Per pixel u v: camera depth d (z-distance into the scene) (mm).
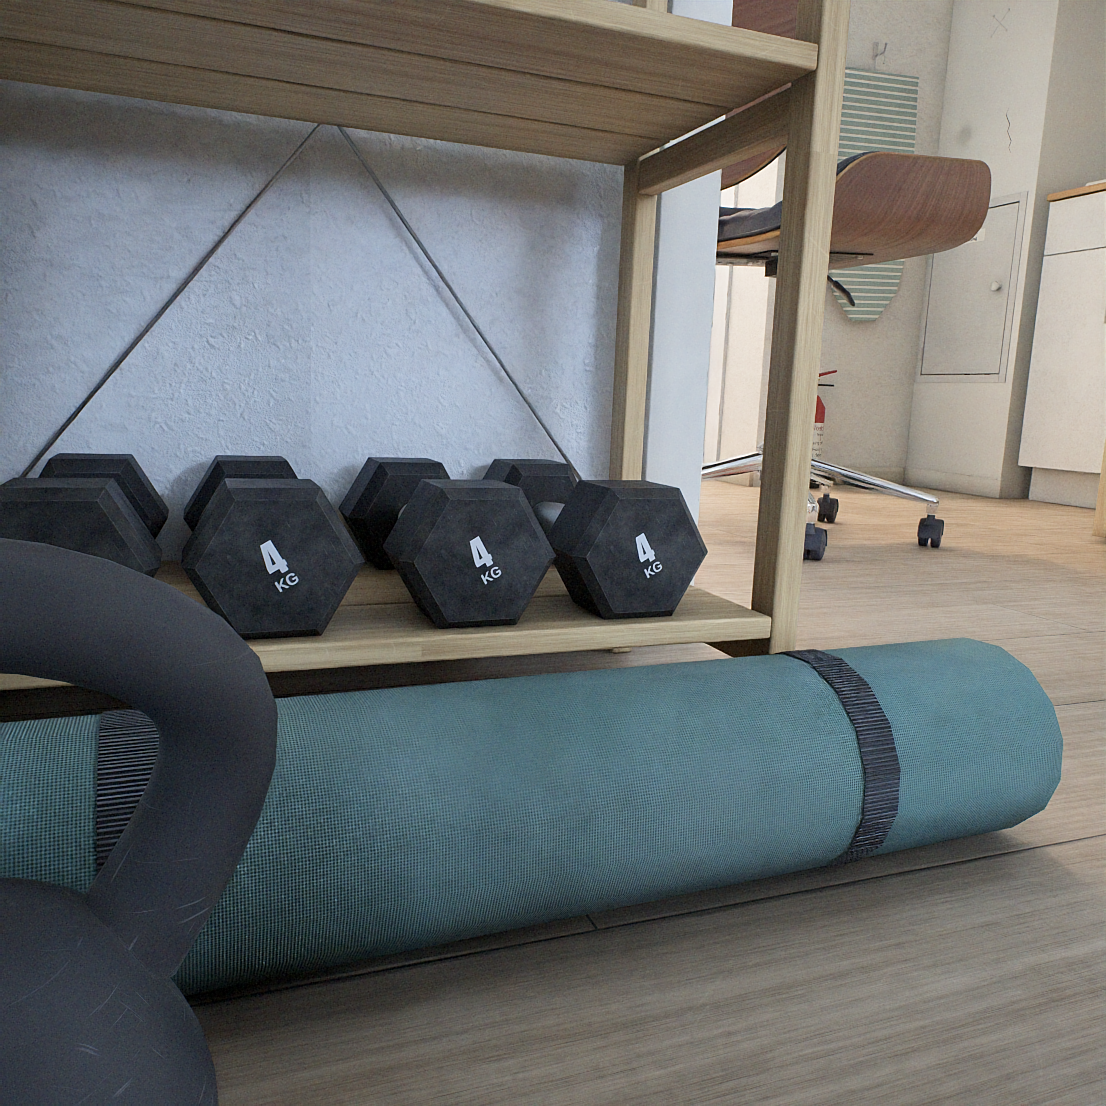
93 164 725
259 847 346
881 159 1415
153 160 739
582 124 732
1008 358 2710
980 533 1930
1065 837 552
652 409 920
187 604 237
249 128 760
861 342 2964
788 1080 344
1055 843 543
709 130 722
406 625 591
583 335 895
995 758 491
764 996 392
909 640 1009
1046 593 1307
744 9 1401
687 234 901
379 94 677
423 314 837
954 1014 385
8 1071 193
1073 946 438
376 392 834
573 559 611
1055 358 2581
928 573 1430
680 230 898
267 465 718
